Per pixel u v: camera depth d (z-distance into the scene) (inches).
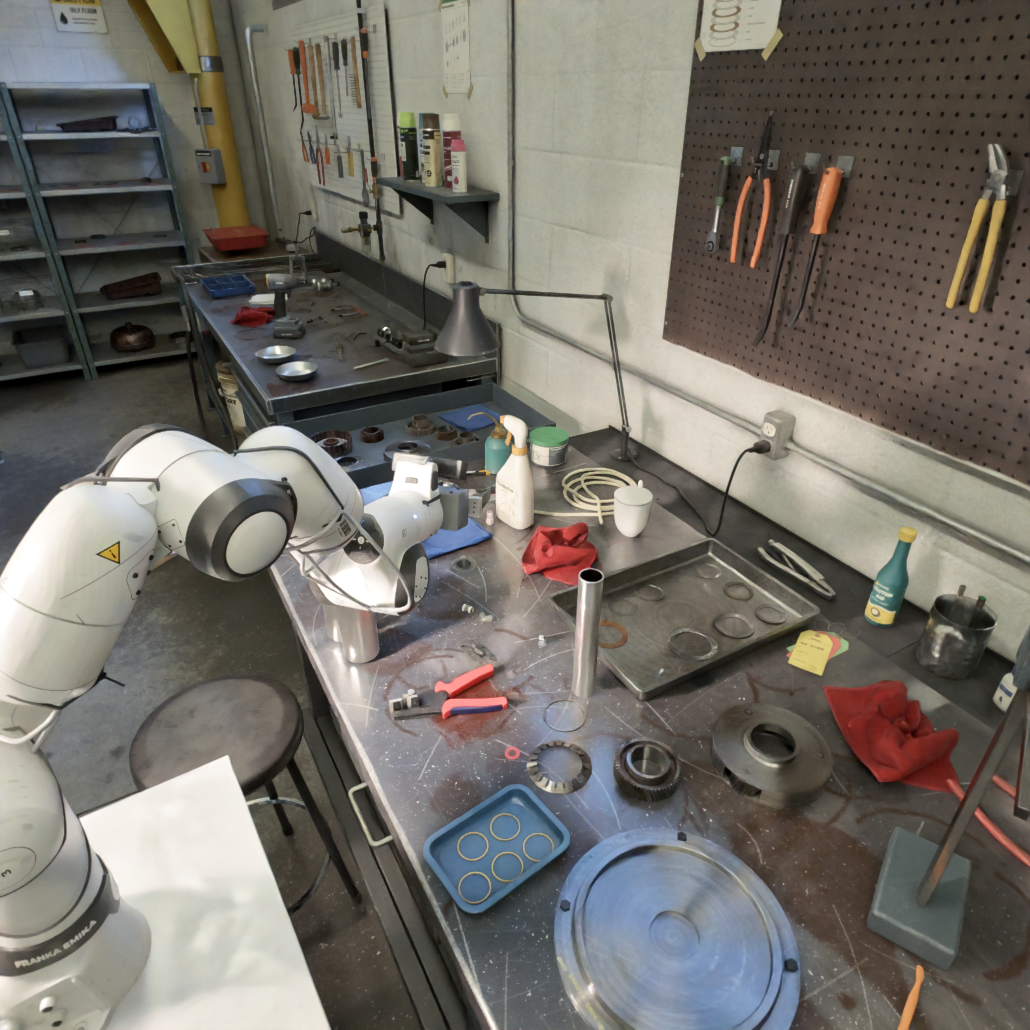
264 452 30.04
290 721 58.26
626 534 66.34
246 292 144.20
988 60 42.94
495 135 94.71
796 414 63.15
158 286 202.83
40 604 24.01
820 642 53.66
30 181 174.46
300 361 108.68
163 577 119.01
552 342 95.52
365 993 64.13
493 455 76.29
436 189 101.22
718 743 43.80
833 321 56.62
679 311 71.61
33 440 165.66
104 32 185.40
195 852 37.95
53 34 180.82
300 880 73.32
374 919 69.87
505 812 40.96
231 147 197.96
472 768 43.82
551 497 73.11
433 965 58.89
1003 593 51.14
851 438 58.85
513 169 93.01
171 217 211.38
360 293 147.99
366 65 118.11
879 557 59.45
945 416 50.71
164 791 41.25
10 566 24.50
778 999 32.30
